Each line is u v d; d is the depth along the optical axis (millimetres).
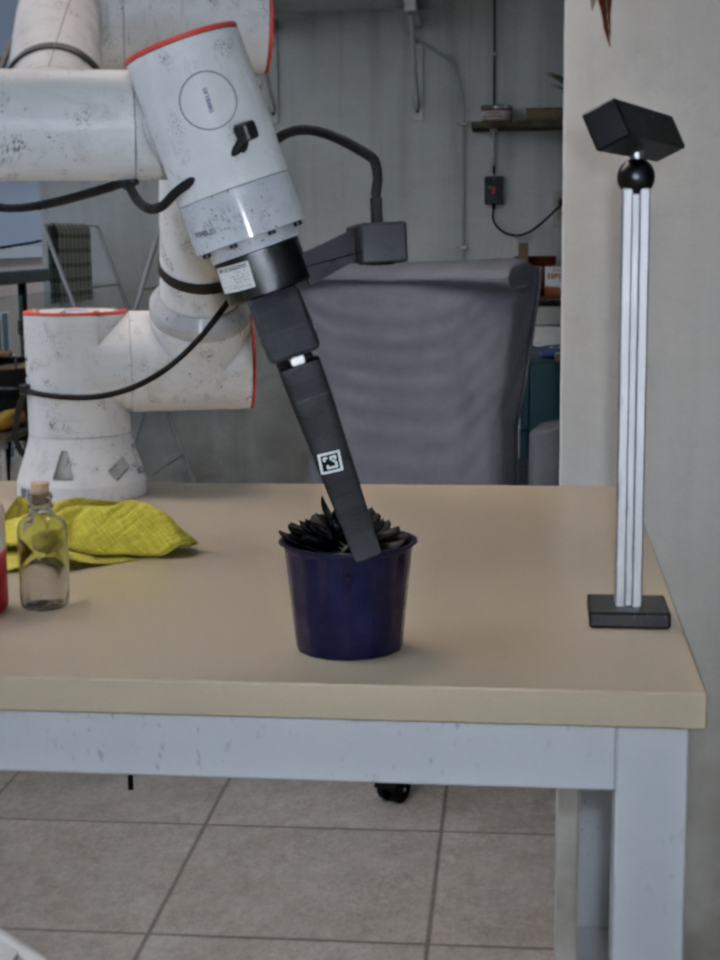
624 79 1877
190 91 952
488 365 2528
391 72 4839
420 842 2569
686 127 1879
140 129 1048
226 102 957
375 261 956
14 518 1428
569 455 1963
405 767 987
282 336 947
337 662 1023
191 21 1382
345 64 4849
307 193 4931
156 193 4981
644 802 972
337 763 992
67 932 2248
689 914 2051
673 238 1903
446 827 2633
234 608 1176
